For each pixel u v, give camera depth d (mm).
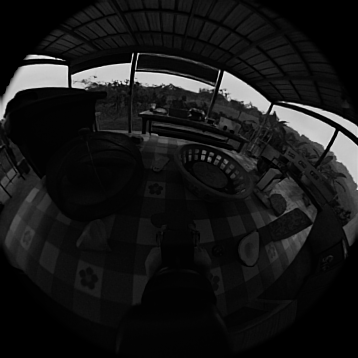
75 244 100
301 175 1138
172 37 803
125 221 180
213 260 146
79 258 85
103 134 206
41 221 80
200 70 1516
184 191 285
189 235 62
